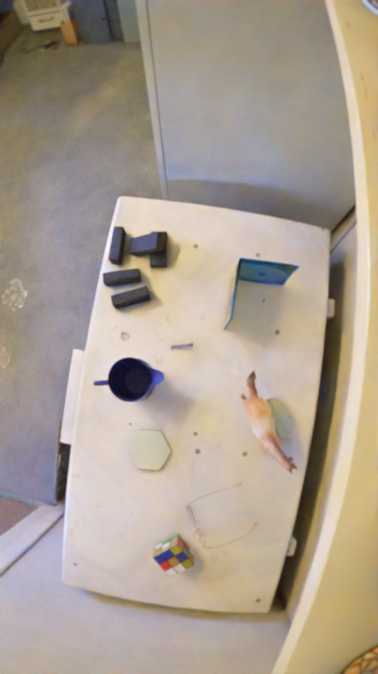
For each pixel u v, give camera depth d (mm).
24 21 2102
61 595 821
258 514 846
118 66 2013
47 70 2027
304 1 348
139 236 897
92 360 899
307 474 1076
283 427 821
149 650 644
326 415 1025
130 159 1895
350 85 218
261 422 756
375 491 177
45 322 1776
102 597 868
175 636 724
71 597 825
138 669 558
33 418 1713
